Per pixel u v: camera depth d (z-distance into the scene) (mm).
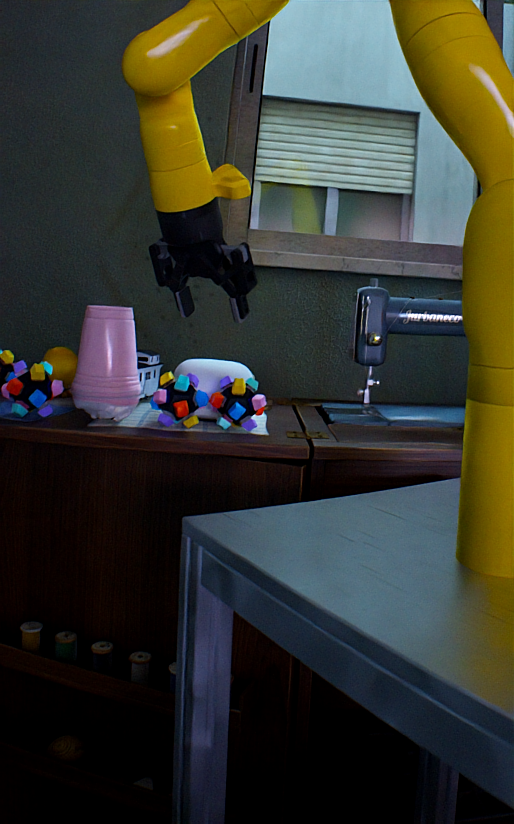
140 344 1315
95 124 1345
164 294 1335
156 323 1326
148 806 767
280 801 784
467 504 556
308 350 1375
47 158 1320
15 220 1295
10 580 908
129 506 883
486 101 641
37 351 1276
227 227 1486
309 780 1066
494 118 644
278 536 594
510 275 558
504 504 532
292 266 1359
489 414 551
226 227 1461
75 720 858
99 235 1324
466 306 587
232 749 807
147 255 1337
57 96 1337
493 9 1643
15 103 1319
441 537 621
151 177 780
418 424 1070
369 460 875
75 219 1318
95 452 905
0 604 907
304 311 1383
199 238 799
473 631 423
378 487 894
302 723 836
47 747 855
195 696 573
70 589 886
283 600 484
